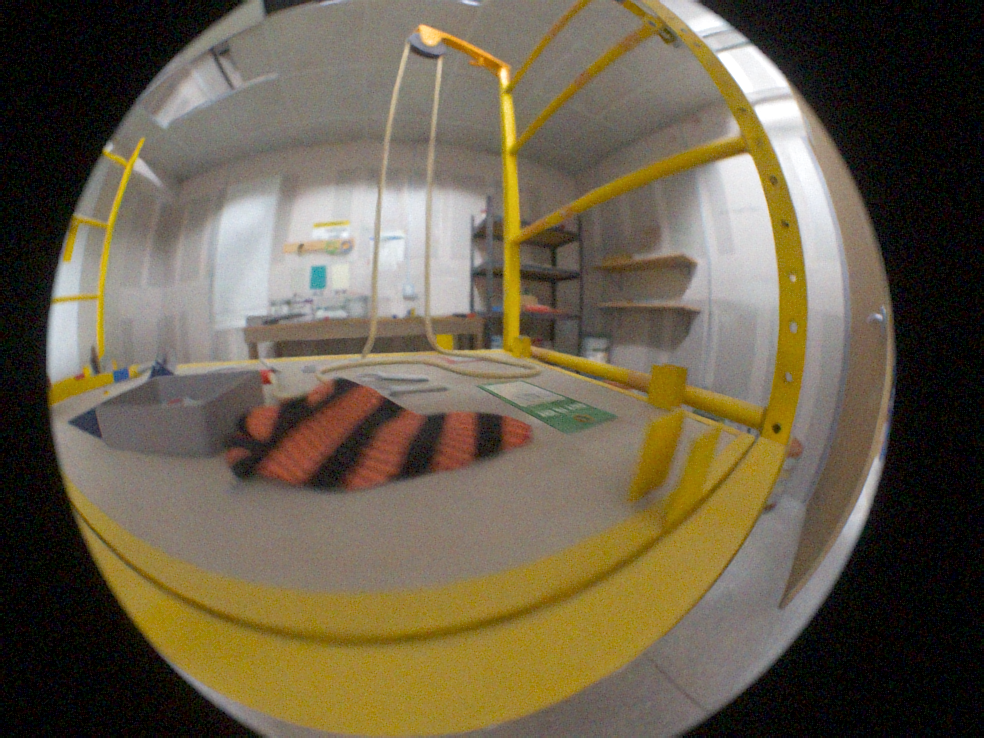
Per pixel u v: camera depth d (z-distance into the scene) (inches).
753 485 3.57
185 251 52.29
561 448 7.45
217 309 62.81
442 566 3.41
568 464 6.52
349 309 70.92
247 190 57.63
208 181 48.83
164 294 51.14
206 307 60.86
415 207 79.16
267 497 4.30
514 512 4.78
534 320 99.61
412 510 4.79
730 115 20.39
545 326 101.53
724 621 9.18
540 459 6.88
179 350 58.14
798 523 13.54
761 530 19.60
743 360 40.65
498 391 13.42
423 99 50.77
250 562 2.48
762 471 3.88
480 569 3.36
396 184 75.47
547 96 47.37
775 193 3.47
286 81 27.64
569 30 20.27
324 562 3.08
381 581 2.96
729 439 6.29
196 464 4.45
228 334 66.03
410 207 78.01
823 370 17.32
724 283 43.86
